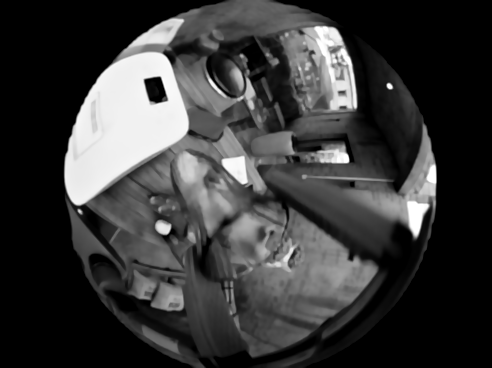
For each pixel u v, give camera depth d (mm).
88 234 127
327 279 1011
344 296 768
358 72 1276
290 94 2532
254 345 644
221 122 467
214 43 643
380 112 1312
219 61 545
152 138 173
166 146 201
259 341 741
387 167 1219
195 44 589
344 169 1690
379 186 1201
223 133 591
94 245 141
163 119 184
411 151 513
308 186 52
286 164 2417
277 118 2803
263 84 2183
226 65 602
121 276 205
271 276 1352
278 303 1085
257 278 1413
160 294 716
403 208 798
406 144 710
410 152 541
